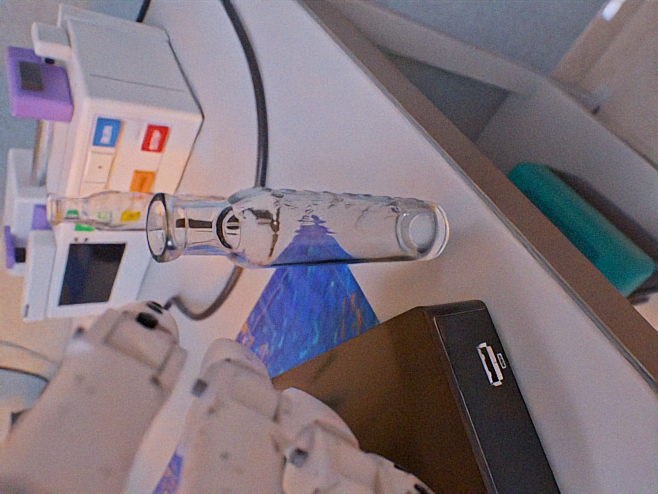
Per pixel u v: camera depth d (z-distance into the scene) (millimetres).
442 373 152
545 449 165
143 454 517
